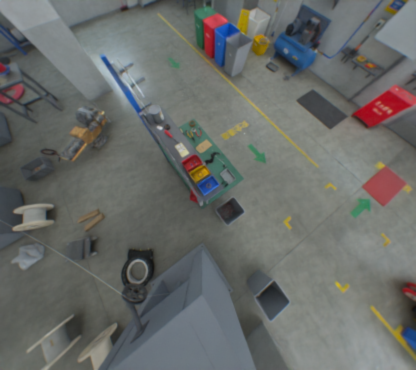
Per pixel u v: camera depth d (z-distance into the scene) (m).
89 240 2.016
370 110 2.517
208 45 3.198
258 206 2.257
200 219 2.205
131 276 1.947
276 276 1.948
